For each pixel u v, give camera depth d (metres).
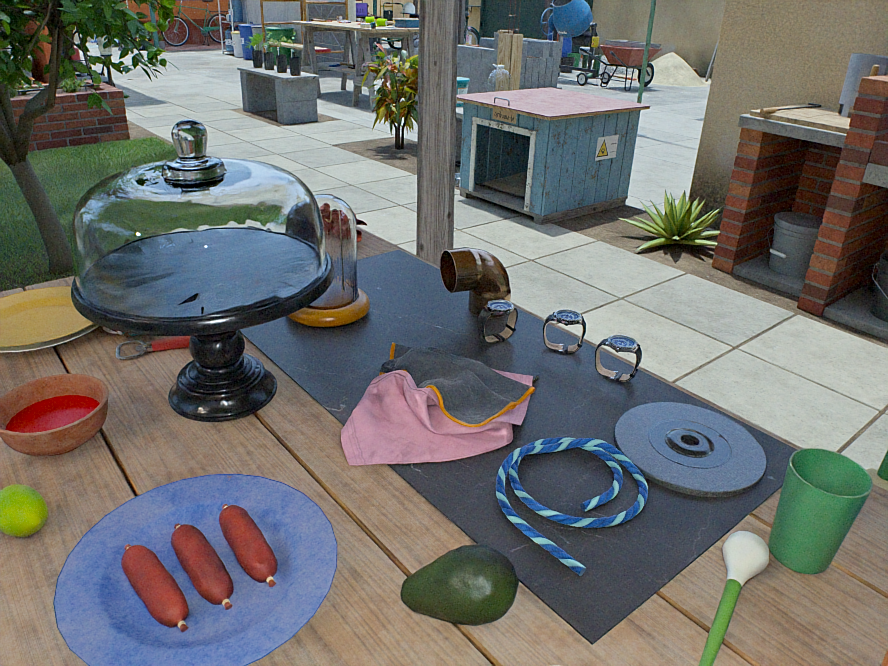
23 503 0.623
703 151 3.928
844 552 0.655
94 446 0.773
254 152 5.423
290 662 0.533
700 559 0.645
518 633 0.565
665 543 0.660
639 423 0.832
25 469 0.731
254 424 0.824
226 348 0.816
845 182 2.703
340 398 0.877
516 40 7.867
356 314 1.062
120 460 0.753
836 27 3.176
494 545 0.653
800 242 3.164
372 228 3.800
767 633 0.568
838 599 0.601
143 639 0.535
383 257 1.332
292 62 6.401
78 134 5.562
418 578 0.571
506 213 4.127
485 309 1.007
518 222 3.976
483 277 1.061
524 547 0.652
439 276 1.254
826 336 2.760
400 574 0.620
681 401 0.894
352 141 5.889
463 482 0.736
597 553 0.647
